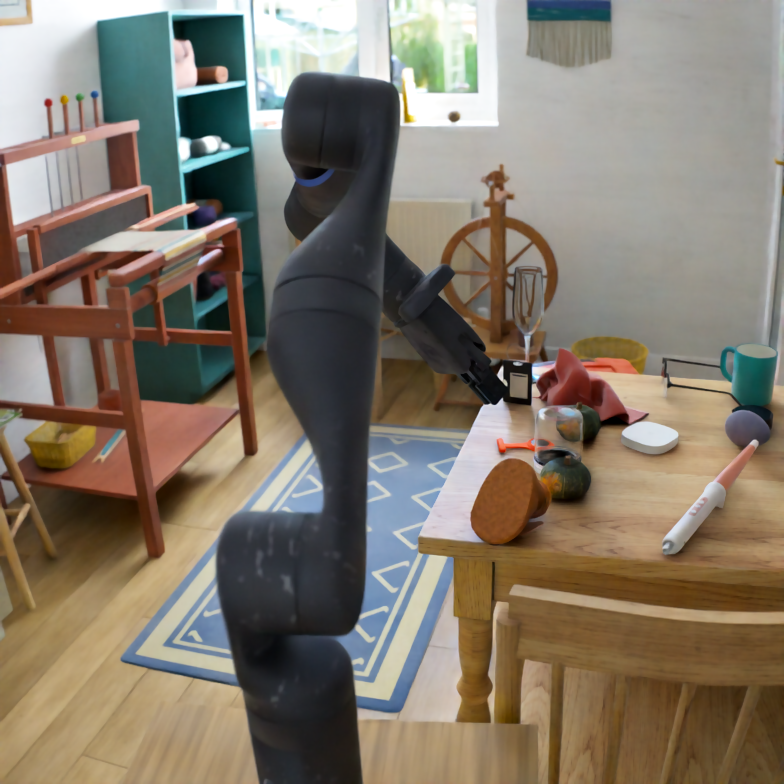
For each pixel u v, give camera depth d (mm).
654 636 803
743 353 1600
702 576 1116
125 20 3019
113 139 2825
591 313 3698
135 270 2287
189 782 824
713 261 3468
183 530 2683
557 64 3338
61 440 2773
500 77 3420
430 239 3674
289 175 3821
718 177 3333
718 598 1166
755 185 3302
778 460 1365
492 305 3357
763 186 3294
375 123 777
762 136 3219
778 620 772
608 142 3405
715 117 3245
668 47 3191
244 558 627
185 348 3486
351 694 697
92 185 3191
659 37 3185
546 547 1171
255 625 639
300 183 931
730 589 1156
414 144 3623
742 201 3342
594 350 3485
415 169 3664
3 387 2808
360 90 782
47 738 1828
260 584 622
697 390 1643
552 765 945
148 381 3597
